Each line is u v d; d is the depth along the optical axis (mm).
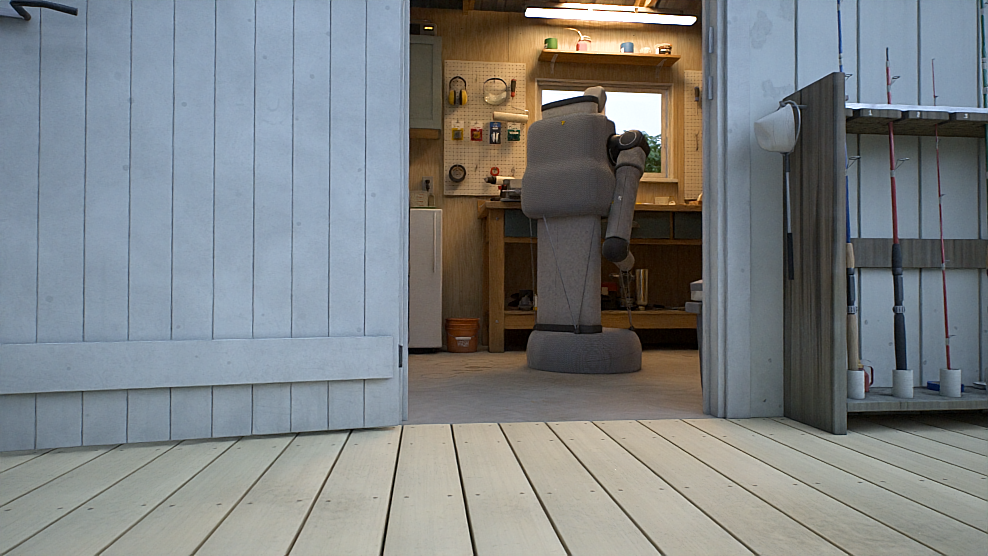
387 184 1684
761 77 1890
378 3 1682
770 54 1894
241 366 1545
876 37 1932
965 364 1951
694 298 2162
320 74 1633
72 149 1456
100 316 1470
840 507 1100
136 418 1491
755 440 1587
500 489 1194
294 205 1609
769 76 1893
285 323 1599
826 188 1684
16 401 1416
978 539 961
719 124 1873
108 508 1085
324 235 1631
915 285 1936
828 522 1029
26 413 1422
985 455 1452
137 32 1501
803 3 1908
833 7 1918
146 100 1505
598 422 1795
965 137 1961
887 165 1931
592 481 1245
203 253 1541
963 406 1686
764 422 1802
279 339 1573
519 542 945
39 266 1433
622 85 4454
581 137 2815
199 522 1021
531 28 4359
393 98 1692
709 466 1363
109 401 1474
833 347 1652
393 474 1298
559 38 4380
